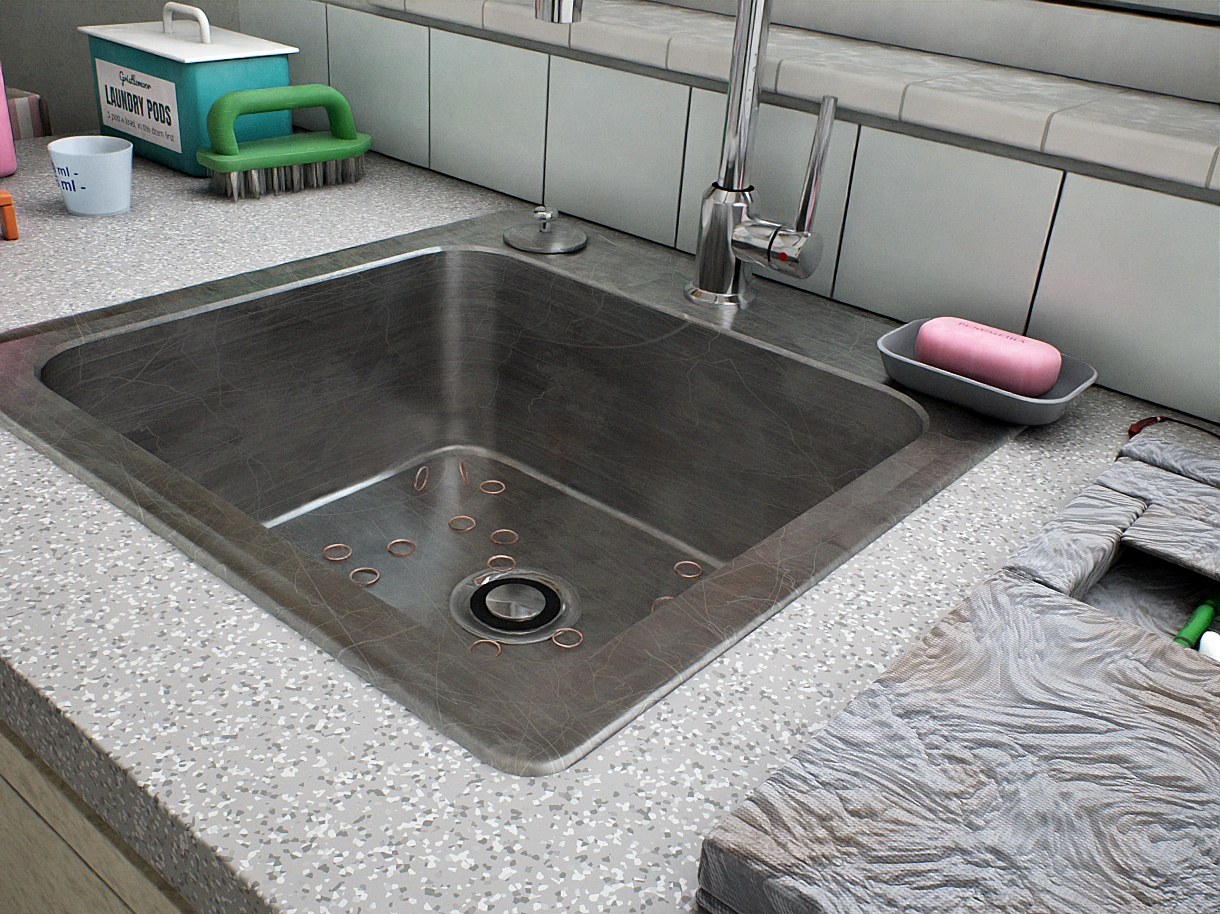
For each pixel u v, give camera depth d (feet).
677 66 2.958
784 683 1.573
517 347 3.107
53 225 2.989
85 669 1.497
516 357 3.119
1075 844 1.217
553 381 3.054
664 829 1.327
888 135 2.674
